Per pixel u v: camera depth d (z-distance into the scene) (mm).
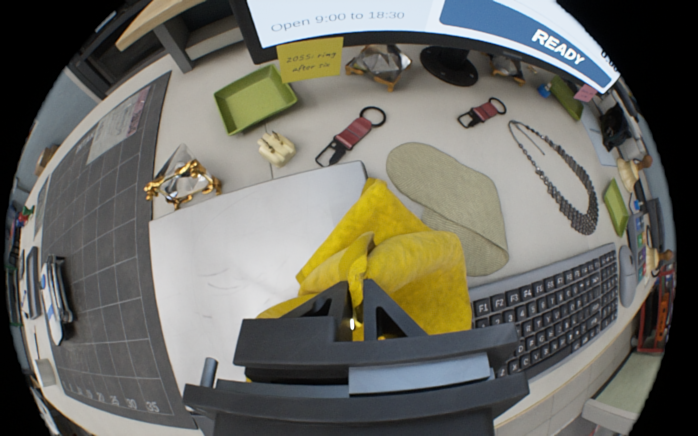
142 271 270
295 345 79
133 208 278
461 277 242
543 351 238
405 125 285
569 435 1050
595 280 241
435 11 124
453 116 286
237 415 67
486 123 285
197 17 233
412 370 71
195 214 238
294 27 136
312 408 65
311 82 293
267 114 267
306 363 75
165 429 255
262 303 230
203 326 228
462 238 267
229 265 233
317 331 82
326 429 64
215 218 237
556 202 274
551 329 239
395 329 113
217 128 289
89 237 277
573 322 239
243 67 299
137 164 284
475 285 268
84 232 278
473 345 70
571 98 288
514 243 271
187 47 257
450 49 250
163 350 262
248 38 136
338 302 108
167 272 233
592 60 92
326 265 165
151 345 262
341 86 291
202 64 303
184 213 238
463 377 66
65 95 639
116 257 273
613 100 207
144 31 131
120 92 310
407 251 166
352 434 62
